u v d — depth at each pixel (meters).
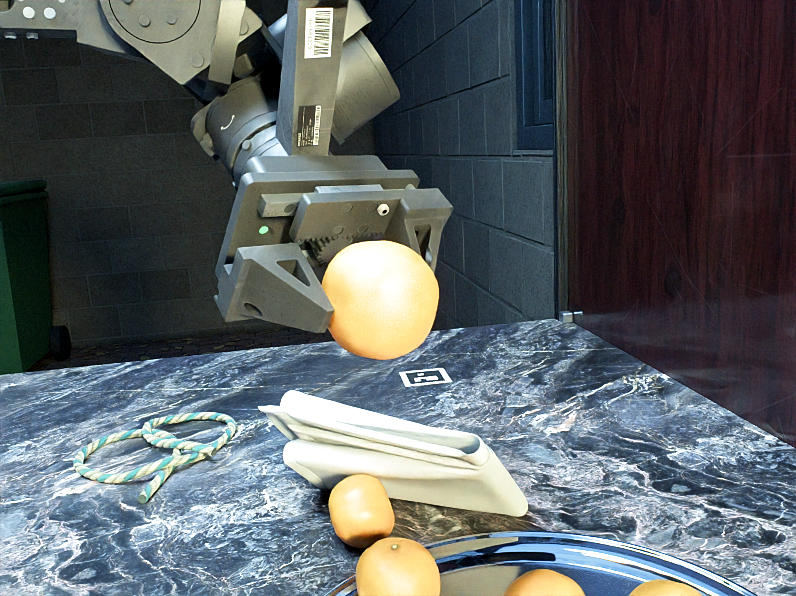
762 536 0.566
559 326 1.229
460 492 0.597
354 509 0.560
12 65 3.922
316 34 0.343
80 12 0.386
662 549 0.557
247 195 0.336
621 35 0.986
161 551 0.597
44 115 3.999
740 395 0.796
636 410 0.838
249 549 0.592
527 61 1.685
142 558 0.588
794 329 0.701
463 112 2.204
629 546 0.541
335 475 0.644
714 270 0.823
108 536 0.626
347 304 0.325
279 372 1.066
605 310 1.117
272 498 0.677
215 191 4.235
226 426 0.865
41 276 3.848
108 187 4.132
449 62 2.322
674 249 0.903
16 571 0.580
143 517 0.656
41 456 0.809
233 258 0.364
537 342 1.141
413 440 0.552
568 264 1.246
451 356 1.094
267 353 1.172
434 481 0.582
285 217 0.361
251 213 0.346
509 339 1.168
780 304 0.717
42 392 1.039
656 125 0.918
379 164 0.393
